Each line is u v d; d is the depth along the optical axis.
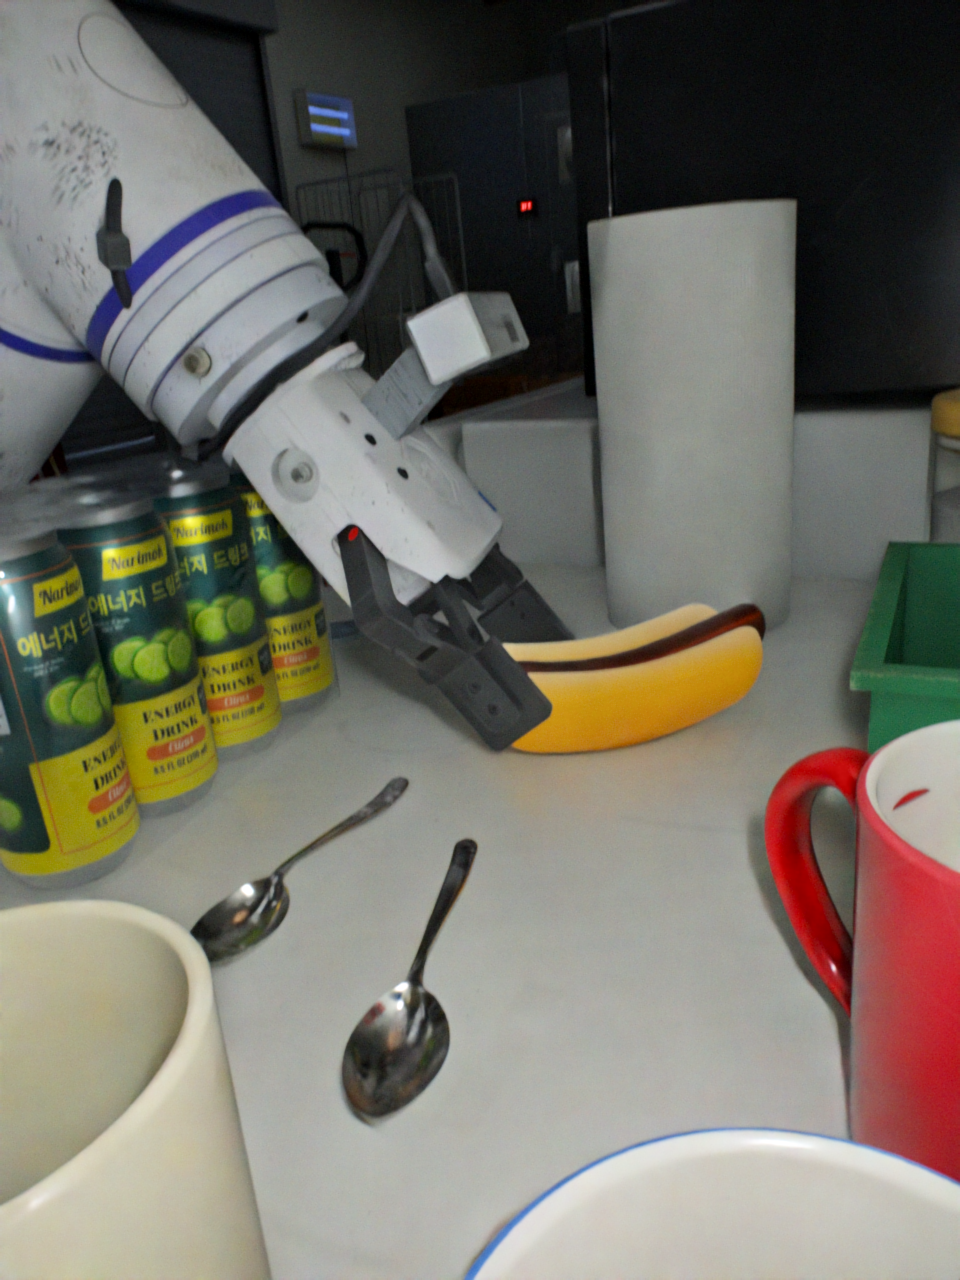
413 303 5.939
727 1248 0.126
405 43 7.068
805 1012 0.272
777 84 0.615
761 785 0.393
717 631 0.443
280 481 0.379
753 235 0.478
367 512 0.366
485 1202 0.224
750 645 0.428
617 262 0.499
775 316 0.499
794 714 0.452
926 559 0.430
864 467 0.660
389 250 0.360
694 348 0.493
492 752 0.443
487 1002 0.287
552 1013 0.281
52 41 0.345
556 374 7.271
